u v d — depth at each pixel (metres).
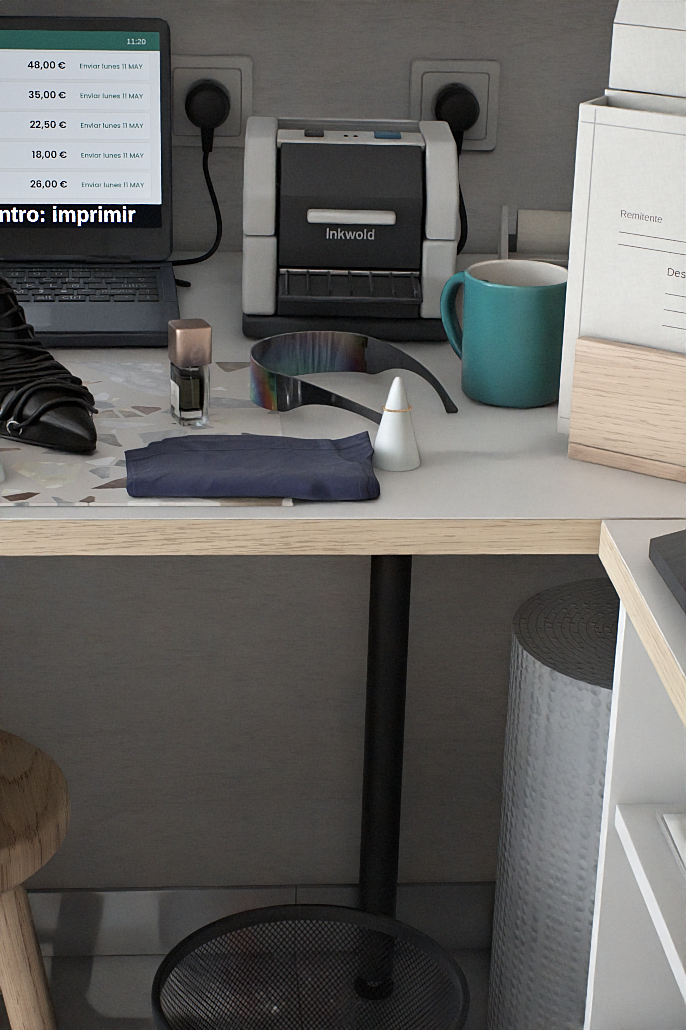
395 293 1.603
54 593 2.081
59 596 2.083
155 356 1.635
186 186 1.941
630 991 1.438
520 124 1.944
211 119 1.874
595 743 1.760
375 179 1.649
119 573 2.079
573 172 1.965
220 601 2.099
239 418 1.490
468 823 2.216
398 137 1.679
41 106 1.827
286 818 2.196
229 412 1.502
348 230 1.648
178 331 1.442
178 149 1.928
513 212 1.975
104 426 1.465
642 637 1.215
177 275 1.868
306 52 1.904
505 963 1.918
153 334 1.648
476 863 2.235
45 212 1.832
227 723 2.150
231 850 2.205
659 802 1.385
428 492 1.368
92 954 2.227
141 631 2.104
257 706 2.145
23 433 1.421
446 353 1.666
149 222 1.843
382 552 1.332
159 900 2.209
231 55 1.898
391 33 1.904
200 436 1.430
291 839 2.206
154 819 2.185
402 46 1.909
